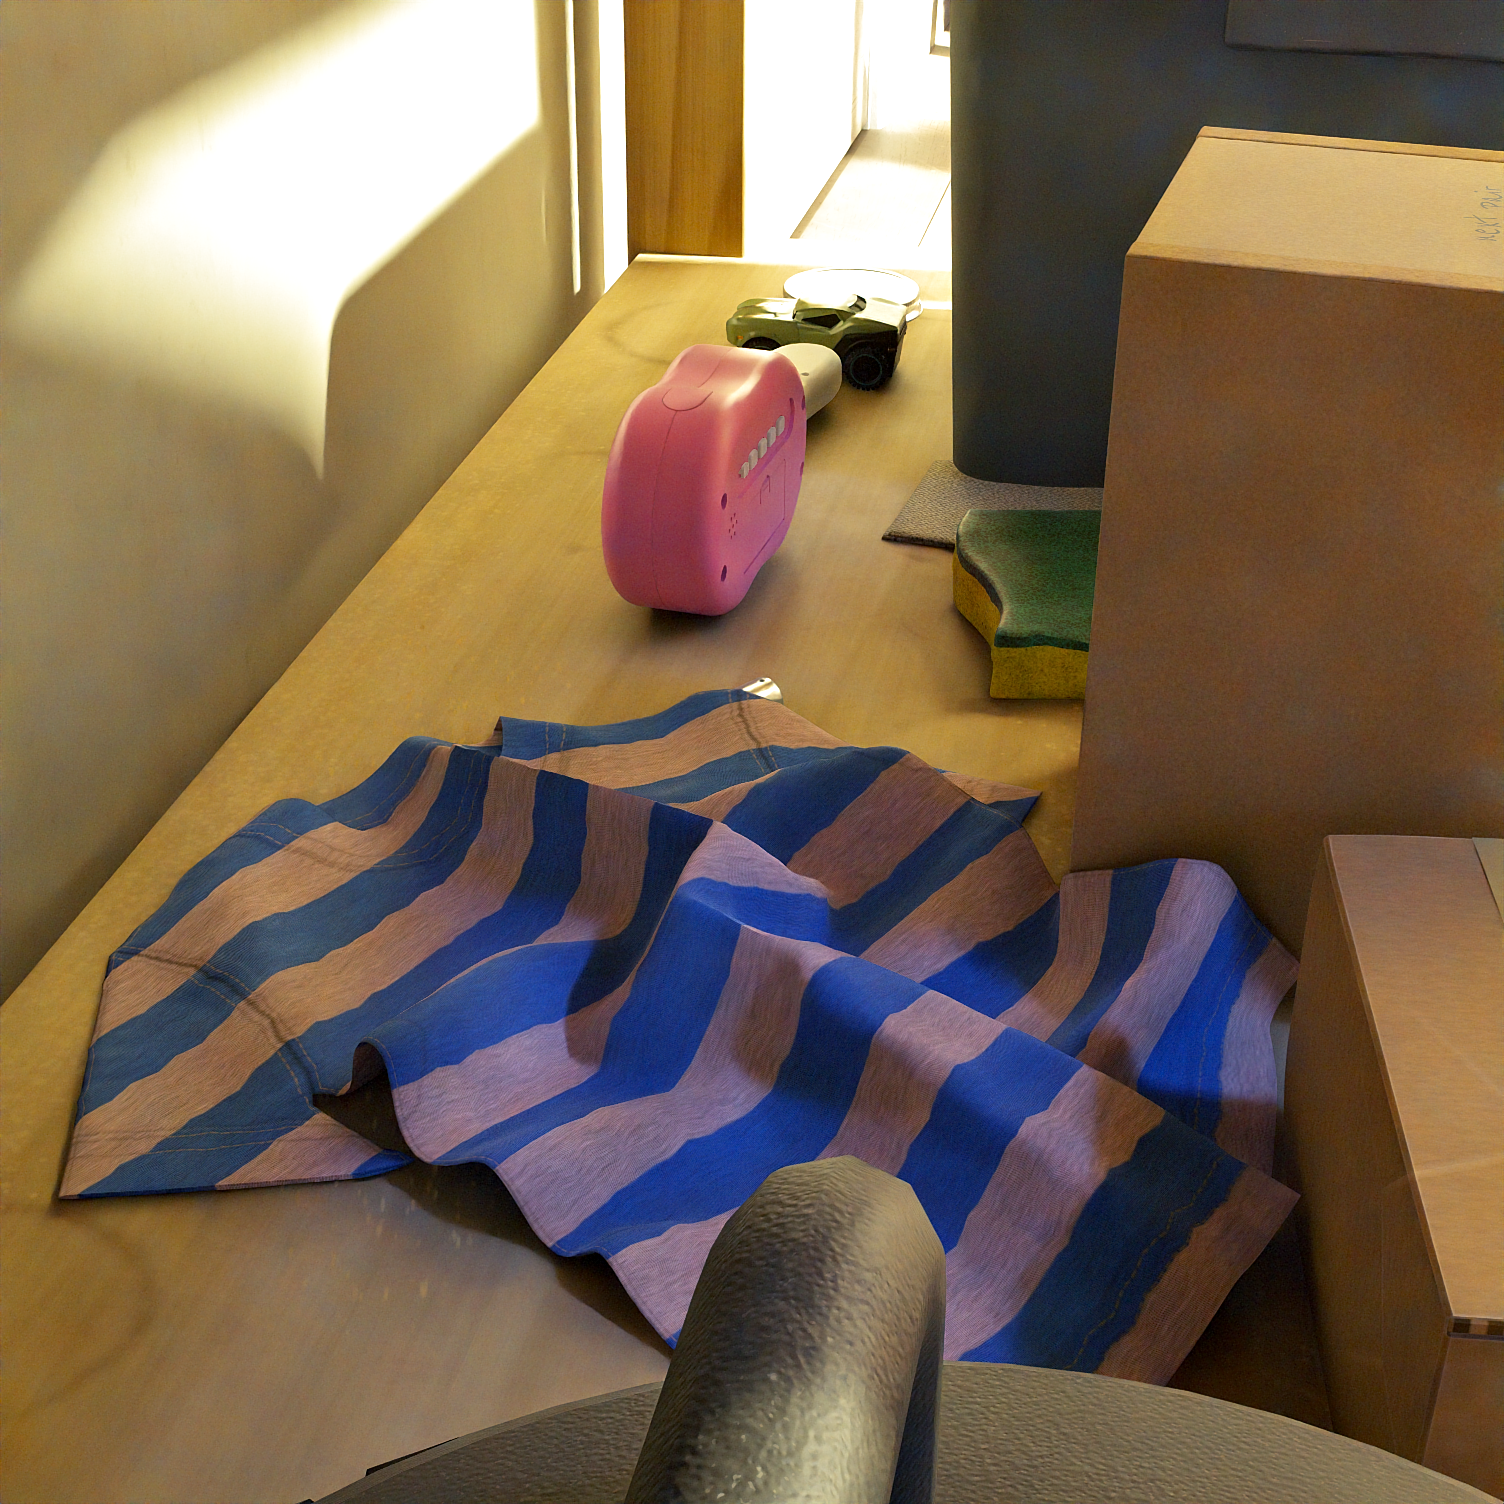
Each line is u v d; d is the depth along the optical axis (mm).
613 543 819
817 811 689
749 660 830
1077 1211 537
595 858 665
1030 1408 207
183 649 810
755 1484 133
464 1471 201
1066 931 647
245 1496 486
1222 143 658
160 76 745
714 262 1247
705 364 860
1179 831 633
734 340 1080
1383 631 588
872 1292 149
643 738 764
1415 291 545
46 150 678
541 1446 204
